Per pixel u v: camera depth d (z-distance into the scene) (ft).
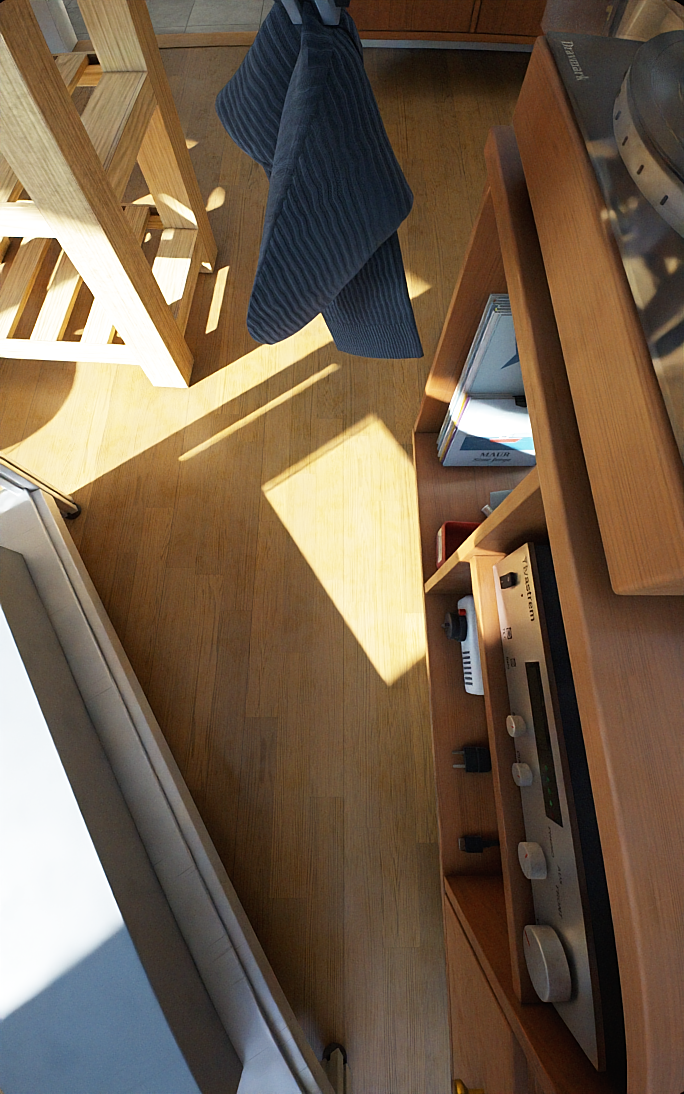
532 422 0.953
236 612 2.789
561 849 1.054
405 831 2.393
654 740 0.695
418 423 2.563
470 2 3.775
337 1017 2.129
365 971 2.191
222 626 2.759
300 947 2.224
